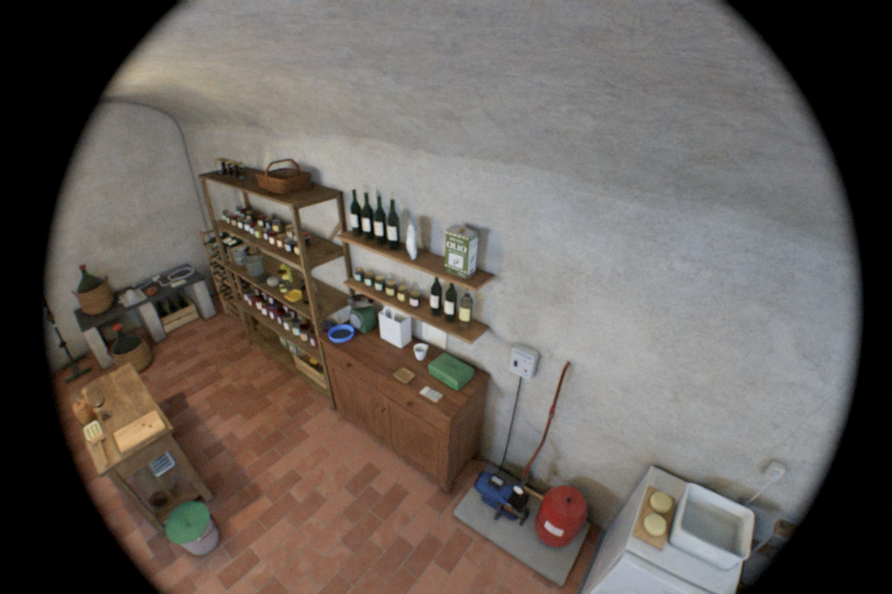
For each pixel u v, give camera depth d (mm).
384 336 2560
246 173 2832
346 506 2408
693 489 1562
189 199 3988
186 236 4107
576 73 774
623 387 1769
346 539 2213
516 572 2084
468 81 1022
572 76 798
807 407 1258
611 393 1827
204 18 575
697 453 1660
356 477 2601
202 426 2873
